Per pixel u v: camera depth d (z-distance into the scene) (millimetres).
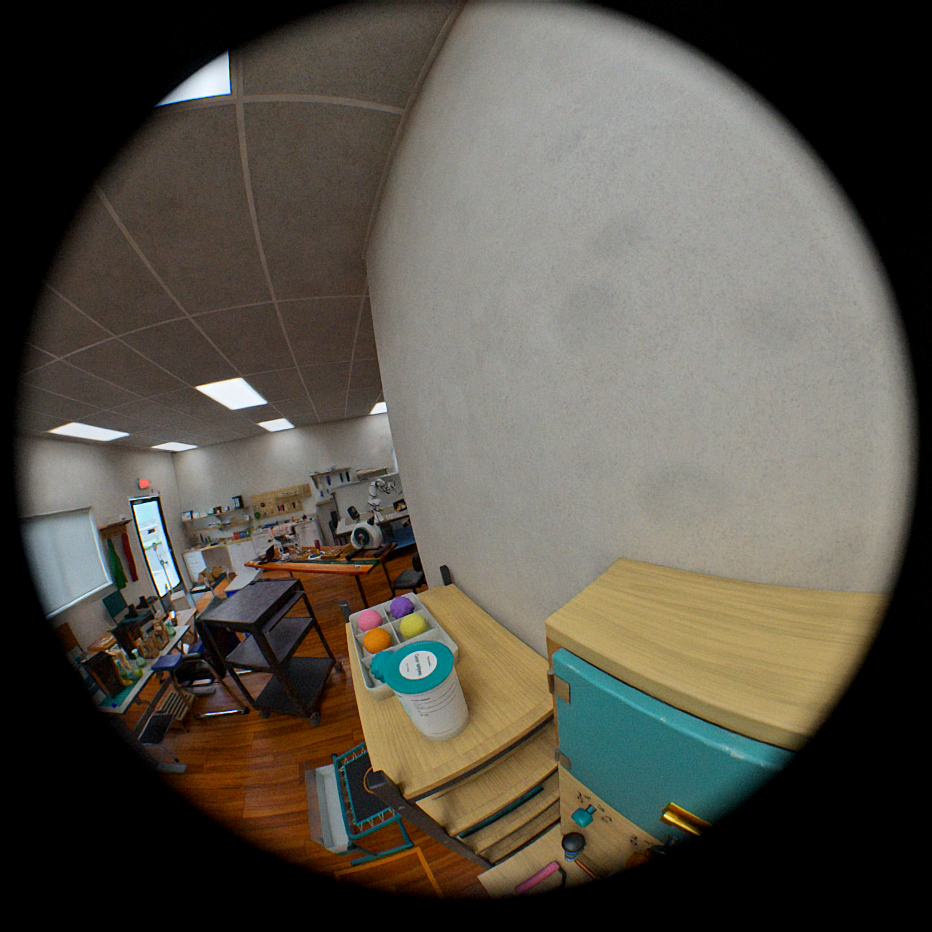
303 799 494
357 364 2790
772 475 118
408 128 490
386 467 6293
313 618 1685
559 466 329
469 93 252
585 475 294
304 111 336
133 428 1860
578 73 111
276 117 313
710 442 164
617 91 100
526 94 177
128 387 1166
